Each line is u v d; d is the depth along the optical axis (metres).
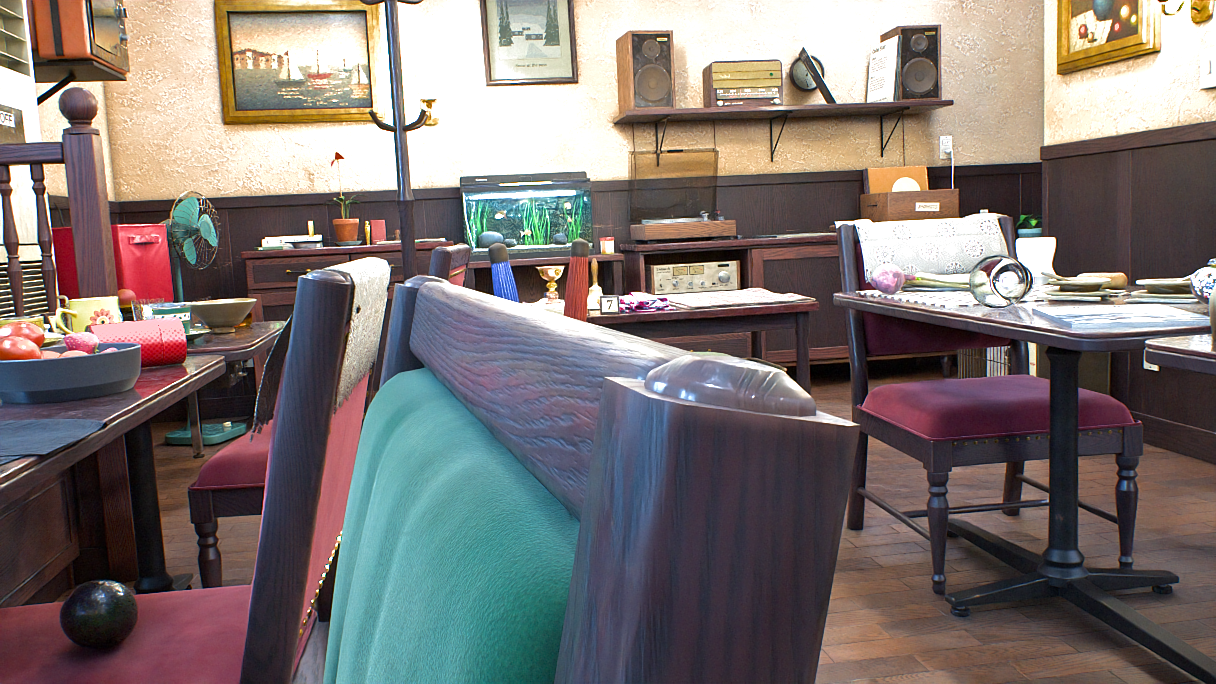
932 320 1.949
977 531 2.423
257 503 2.024
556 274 3.284
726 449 0.163
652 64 4.693
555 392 0.256
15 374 1.280
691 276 4.697
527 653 0.210
